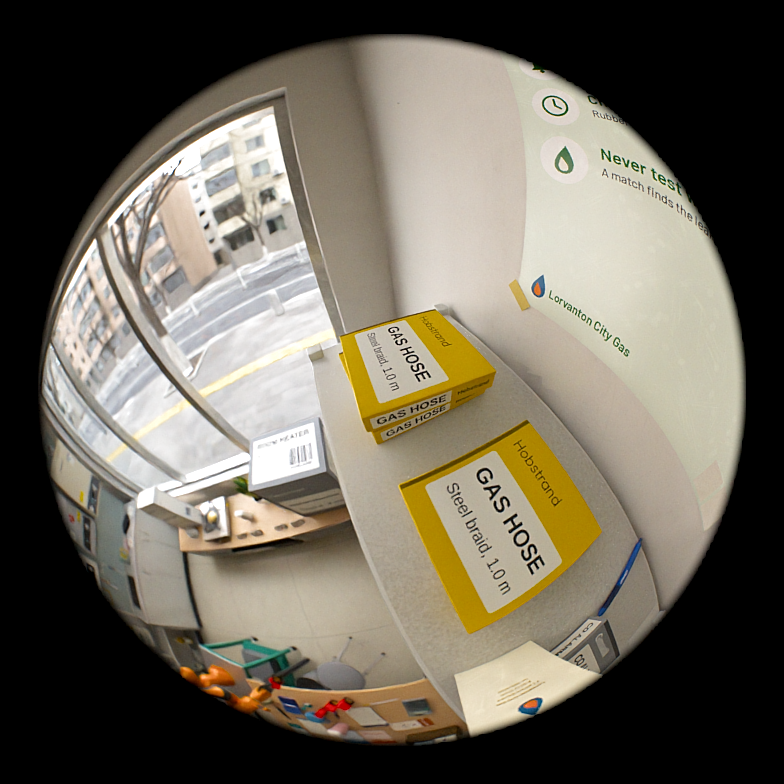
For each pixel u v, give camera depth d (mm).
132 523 658
